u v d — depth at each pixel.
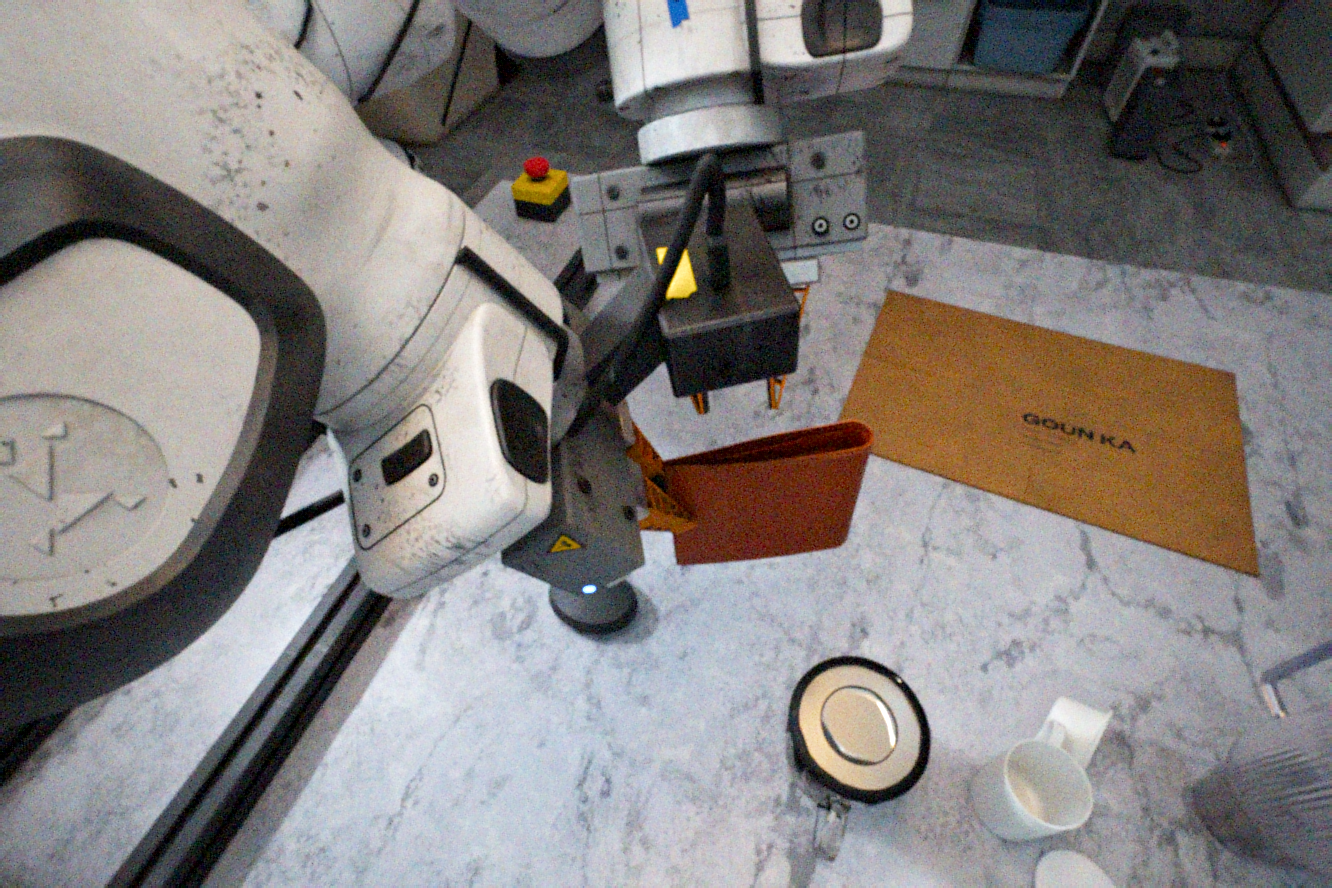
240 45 0.146
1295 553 0.625
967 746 0.523
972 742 0.525
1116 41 2.794
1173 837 0.481
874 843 0.482
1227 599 0.597
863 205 0.281
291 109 0.152
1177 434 0.715
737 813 0.497
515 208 1.025
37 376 0.110
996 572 0.620
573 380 0.236
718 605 0.607
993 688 0.551
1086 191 2.366
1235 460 0.691
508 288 0.197
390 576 0.186
